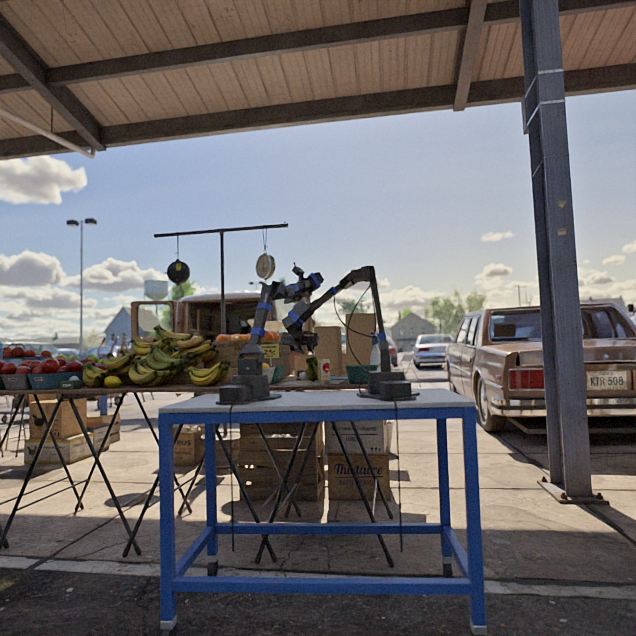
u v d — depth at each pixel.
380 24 5.031
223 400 1.438
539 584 1.671
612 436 4.266
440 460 1.745
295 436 2.852
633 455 3.522
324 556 1.968
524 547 1.984
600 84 5.651
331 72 5.780
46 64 5.628
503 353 3.992
